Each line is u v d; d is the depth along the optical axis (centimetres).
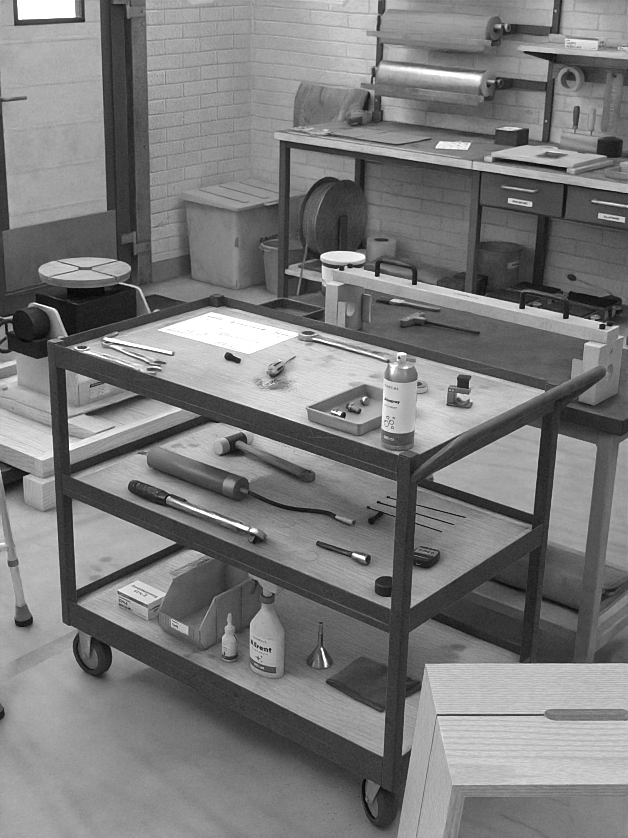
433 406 270.8
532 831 276.4
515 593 335.0
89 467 318.8
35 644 343.4
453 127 640.5
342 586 263.9
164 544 400.8
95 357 288.6
